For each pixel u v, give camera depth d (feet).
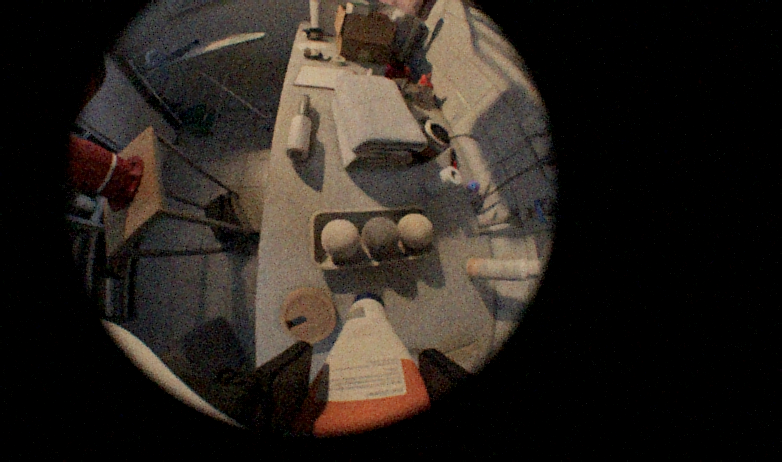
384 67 1.751
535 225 0.475
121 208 0.929
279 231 0.903
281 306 0.738
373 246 0.713
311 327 0.652
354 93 0.895
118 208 0.912
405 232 0.750
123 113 2.447
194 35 2.706
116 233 0.852
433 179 0.944
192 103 5.079
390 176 1.065
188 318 2.713
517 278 0.398
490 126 0.846
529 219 0.492
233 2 2.157
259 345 0.639
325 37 2.170
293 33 3.139
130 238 0.887
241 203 3.967
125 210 0.942
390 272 0.814
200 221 1.523
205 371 1.397
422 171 1.092
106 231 0.843
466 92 1.024
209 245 3.501
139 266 3.060
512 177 0.652
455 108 1.212
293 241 0.882
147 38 2.204
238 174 4.304
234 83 4.541
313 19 1.981
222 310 2.904
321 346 0.650
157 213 0.974
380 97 0.881
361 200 0.989
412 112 1.373
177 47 2.867
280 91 5.029
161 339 2.310
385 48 1.534
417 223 0.718
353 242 0.677
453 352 0.539
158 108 4.712
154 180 1.069
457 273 0.786
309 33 1.956
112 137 2.260
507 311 0.510
